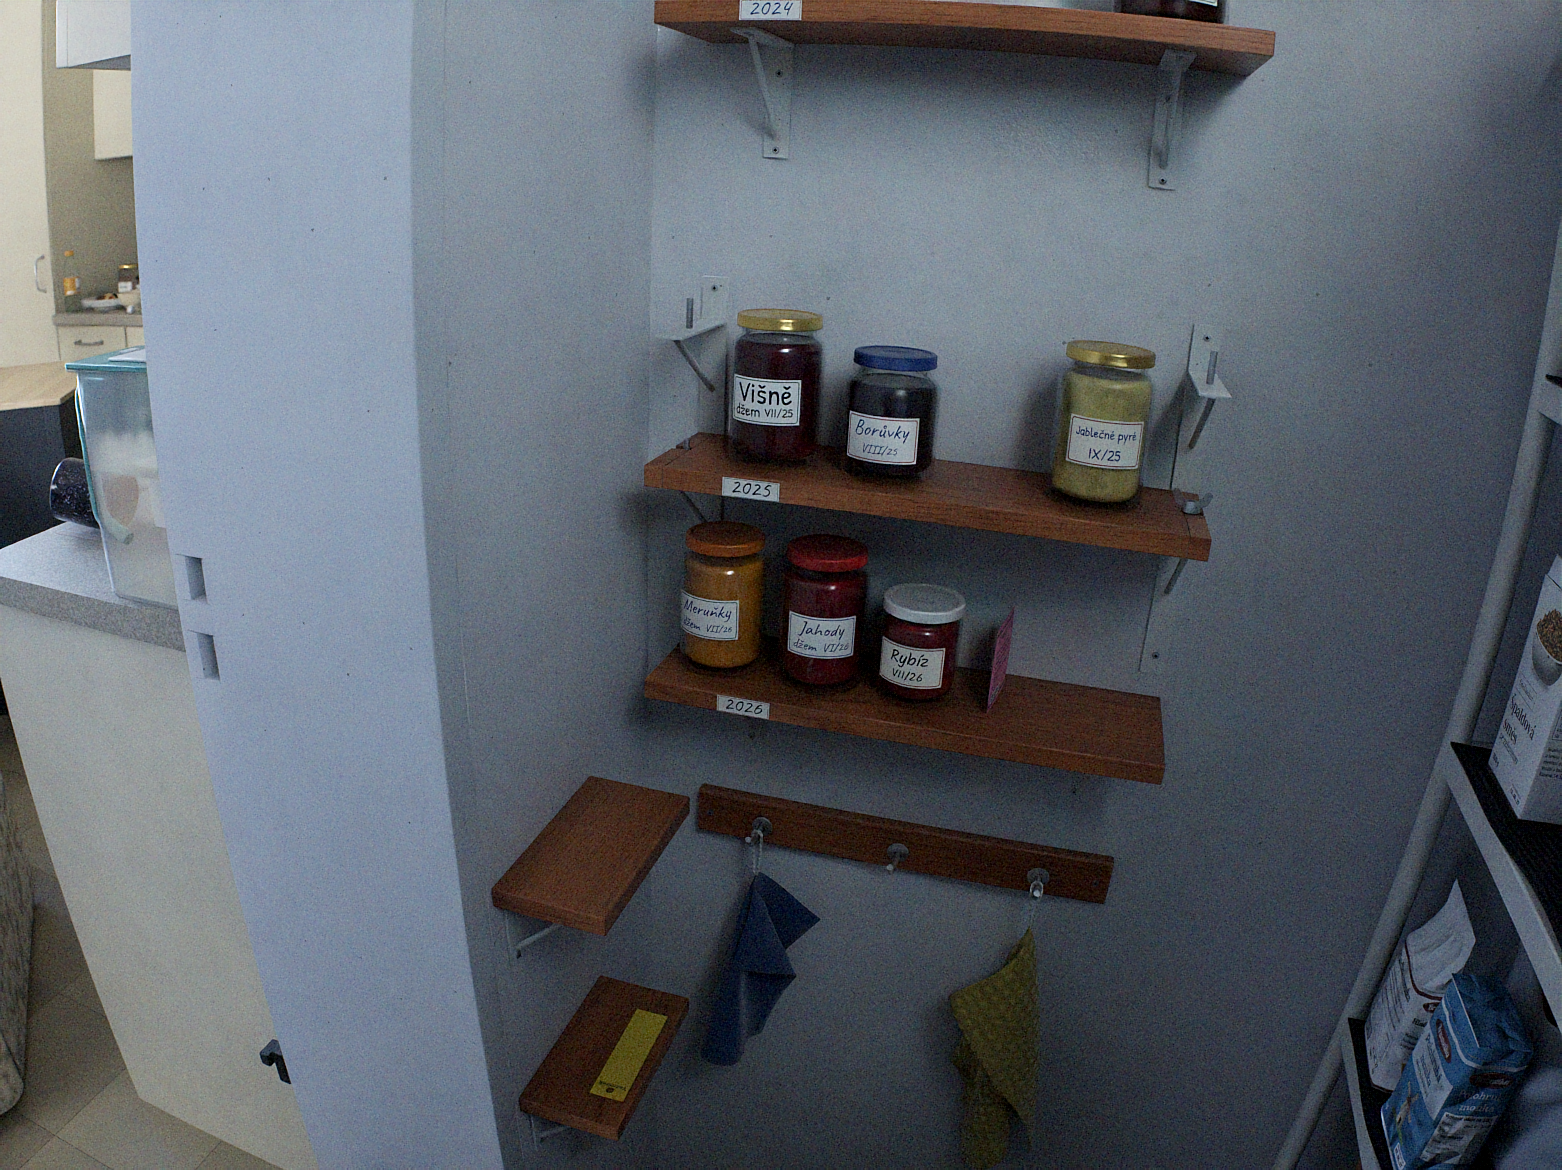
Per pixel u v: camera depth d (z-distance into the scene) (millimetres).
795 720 904
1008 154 820
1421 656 858
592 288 833
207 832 1120
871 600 989
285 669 737
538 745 861
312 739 753
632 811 919
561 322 792
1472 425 781
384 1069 878
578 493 869
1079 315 849
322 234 608
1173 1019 1056
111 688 1089
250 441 677
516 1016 878
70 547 1170
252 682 753
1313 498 843
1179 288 818
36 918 1788
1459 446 790
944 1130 1197
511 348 727
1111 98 781
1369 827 924
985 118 815
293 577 705
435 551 675
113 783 1149
